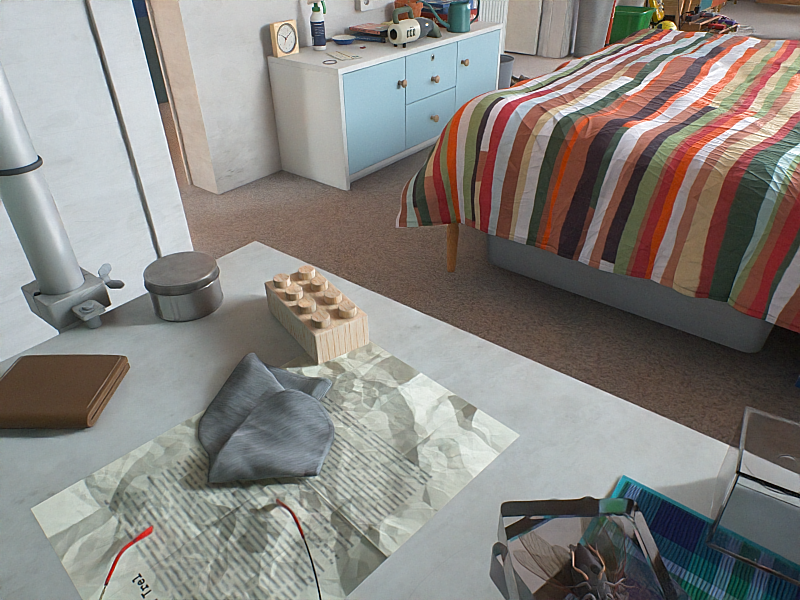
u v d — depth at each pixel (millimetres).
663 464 504
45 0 941
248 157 2457
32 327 1095
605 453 514
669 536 445
